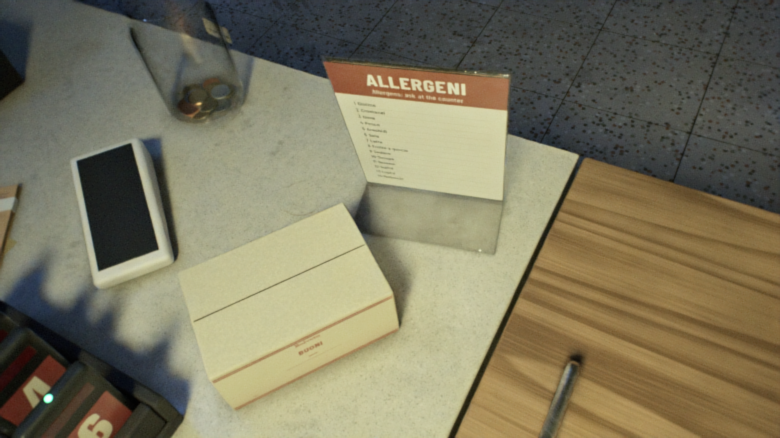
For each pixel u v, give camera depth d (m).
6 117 0.800
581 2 2.373
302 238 0.547
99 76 0.835
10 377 0.451
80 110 0.795
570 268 0.582
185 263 0.630
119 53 0.862
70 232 0.670
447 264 0.598
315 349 0.513
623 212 0.615
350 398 0.525
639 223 0.605
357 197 0.661
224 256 0.544
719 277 0.561
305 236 0.548
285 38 2.425
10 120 0.796
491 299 0.570
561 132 1.973
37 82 0.840
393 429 0.506
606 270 0.577
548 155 0.670
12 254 0.660
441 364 0.536
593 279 0.572
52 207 0.696
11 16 0.947
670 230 0.597
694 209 0.609
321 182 0.679
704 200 0.614
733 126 1.916
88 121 0.780
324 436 0.508
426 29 2.371
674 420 0.489
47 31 0.913
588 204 0.625
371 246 0.620
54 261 0.648
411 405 0.516
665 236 0.593
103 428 0.465
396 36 2.364
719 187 1.781
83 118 0.785
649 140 1.915
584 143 1.934
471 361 0.535
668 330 0.535
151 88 0.808
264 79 0.798
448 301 0.573
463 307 0.567
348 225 0.551
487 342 0.544
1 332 0.468
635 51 2.172
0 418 0.456
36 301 0.619
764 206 1.726
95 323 0.597
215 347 0.490
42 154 0.751
